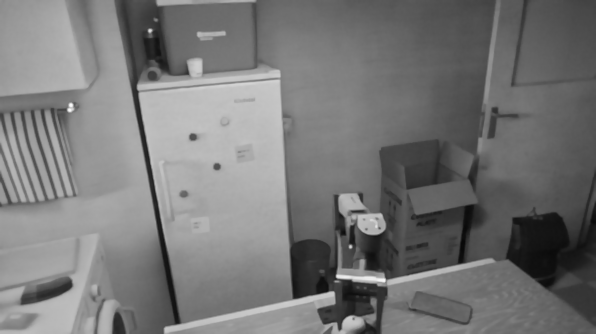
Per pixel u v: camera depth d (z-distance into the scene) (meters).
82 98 1.701
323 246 2.664
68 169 1.705
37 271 1.504
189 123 1.682
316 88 2.422
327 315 1.432
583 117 2.565
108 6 1.613
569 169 2.688
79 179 1.808
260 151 1.807
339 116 2.523
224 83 1.686
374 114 2.582
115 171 1.838
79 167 1.791
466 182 2.456
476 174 2.584
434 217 2.500
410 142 2.725
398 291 1.569
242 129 1.751
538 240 2.456
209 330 1.424
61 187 1.727
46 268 1.519
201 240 1.878
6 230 1.800
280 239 1.990
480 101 2.762
